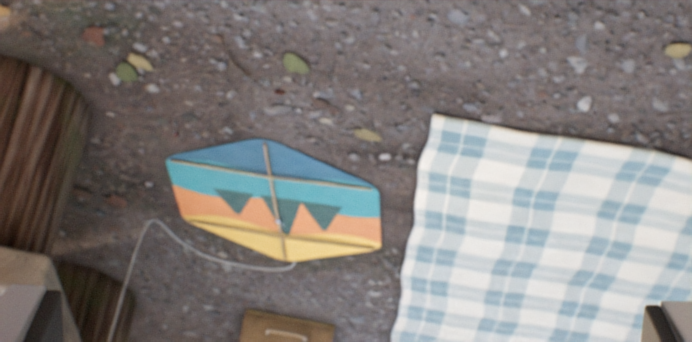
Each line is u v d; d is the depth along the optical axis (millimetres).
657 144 2501
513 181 2692
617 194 2668
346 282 3246
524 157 2606
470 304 3220
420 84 2460
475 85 2436
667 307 174
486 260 3008
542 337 3317
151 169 2920
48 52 2582
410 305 3277
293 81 2523
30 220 2531
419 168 2706
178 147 2811
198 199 2988
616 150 2527
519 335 3329
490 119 2521
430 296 3216
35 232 2538
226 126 2712
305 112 2614
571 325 3230
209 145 2781
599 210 2734
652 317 173
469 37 2314
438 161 2670
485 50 2336
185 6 2373
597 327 3217
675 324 169
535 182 2681
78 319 3364
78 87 2668
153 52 2514
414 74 2443
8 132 2550
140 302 3567
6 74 2589
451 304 3237
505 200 2762
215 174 2877
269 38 2420
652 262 2888
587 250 2890
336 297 3335
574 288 3057
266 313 3474
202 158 2827
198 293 3454
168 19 2413
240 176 2865
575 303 3123
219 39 2447
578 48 2284
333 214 2940
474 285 3127
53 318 169
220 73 2544
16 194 2522
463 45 2340
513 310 3210
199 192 2959
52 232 2606
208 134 2744
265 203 2950
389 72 2446
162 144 2816
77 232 3261
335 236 3028
